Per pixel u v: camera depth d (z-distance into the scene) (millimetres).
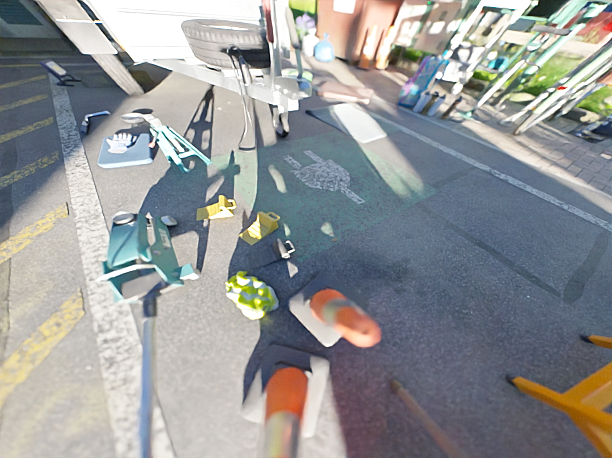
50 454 347
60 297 508
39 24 1634
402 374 471
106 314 492
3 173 767
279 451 238
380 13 2150
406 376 469
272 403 329
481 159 1219
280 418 289
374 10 2091
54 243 602
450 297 610
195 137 1071
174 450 363
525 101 2099
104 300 512
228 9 848
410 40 2215
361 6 2018
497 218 872
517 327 569
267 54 799
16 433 359
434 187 979
